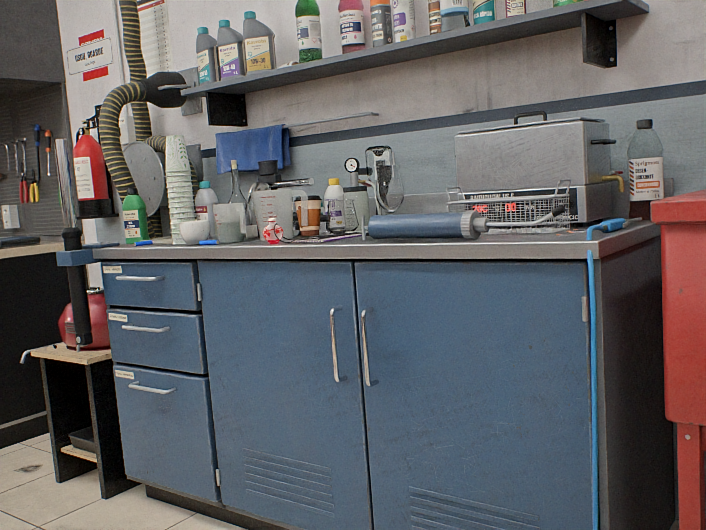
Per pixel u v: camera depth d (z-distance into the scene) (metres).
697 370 1.282
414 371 1.646
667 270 1.290
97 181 3.148
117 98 2.525
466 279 1.530
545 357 1.445
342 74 2.385
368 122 2.348
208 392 2.127
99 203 3.151
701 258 1.252
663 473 1.789
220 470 2.121
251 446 2.022
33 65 3.218
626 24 1.825
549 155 1.688
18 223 3.740
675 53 1.766
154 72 2.957
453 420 1.600
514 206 1.759
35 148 3.547
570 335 1.407
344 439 1.805
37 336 3.248
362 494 1.795
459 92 2.135
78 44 3.251
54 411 2.651
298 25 2.268
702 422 1.290
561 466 1.457
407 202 2.265
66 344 2.584
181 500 2.376
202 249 2.001
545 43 1.958
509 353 1.493
